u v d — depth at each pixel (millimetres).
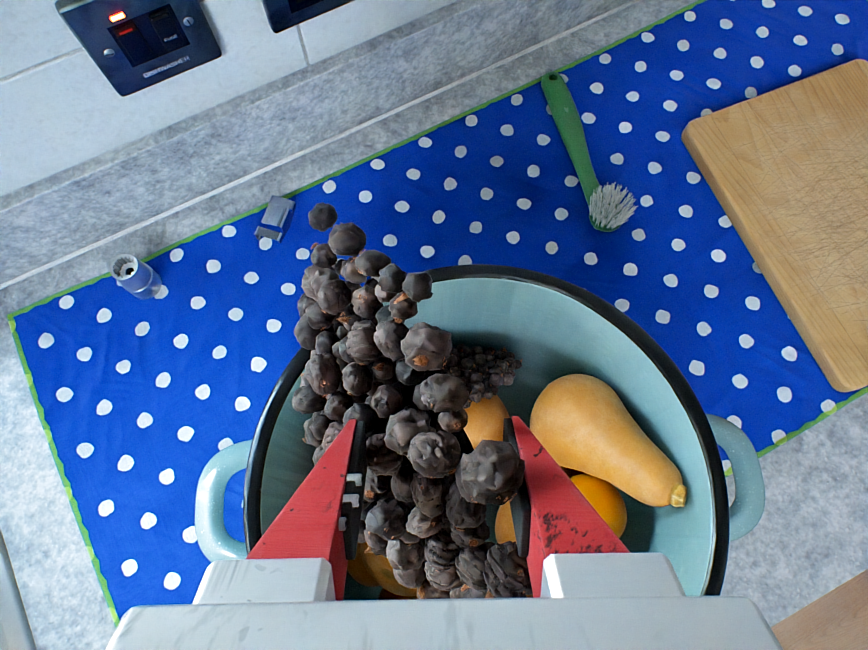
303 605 85
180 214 621
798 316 566
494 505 532
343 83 578
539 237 608
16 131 471
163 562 525
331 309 162
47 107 466
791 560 521
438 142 641
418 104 655
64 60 439
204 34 464
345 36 545
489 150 637
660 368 371
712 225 610
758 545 525
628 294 590
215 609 85
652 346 373
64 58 438
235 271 601
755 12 683
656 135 640
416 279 132
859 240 583
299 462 448
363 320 155
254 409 562
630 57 668
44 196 525
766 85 656
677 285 592
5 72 427
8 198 521
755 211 593
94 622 513
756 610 83
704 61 666
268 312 589
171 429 558
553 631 80
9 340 584
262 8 479
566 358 483
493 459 121
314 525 117
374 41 564
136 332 584
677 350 574
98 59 441
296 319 586
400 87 624
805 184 601
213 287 597
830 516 531
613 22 683
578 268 599
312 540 113
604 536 112
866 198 596
